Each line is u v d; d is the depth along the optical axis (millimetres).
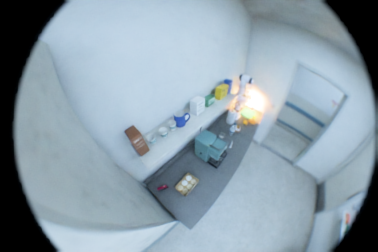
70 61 146
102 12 121
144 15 258
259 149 2251
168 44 459
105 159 372
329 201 607
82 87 243
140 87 486
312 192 1168
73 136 174
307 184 1357
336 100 1021
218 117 1634
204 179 940
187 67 667
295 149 2160
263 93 1657
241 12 687
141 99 528
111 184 266
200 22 493
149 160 519
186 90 785
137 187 589
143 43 358
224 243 930
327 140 956
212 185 893
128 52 332
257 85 1657
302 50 726
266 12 602
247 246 825
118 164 568
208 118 792
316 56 596
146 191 751
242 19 783
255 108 1947
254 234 959
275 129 2792
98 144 408
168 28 391
